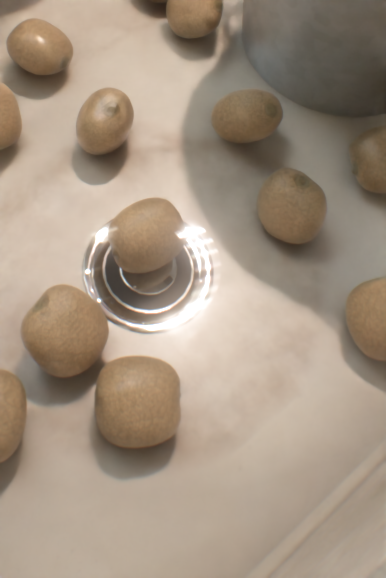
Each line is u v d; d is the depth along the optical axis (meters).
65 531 0.396
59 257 0.496
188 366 0.456
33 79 0.592
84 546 0.393
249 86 0.602
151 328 0.468
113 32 0.630
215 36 0.635
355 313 0.454
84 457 0.420
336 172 0.555
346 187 0.547
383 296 0.446
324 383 0.455
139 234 0.459
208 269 0.496
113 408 0.403
